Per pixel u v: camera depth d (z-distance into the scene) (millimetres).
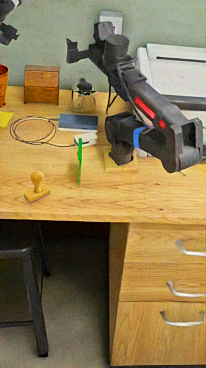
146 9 1520
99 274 1911
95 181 1268
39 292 1501
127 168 1311
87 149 1380
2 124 1411
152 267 1322
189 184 1309
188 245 1286
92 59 1286
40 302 1515
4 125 1408
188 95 1371
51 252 1972
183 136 1085
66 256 1965
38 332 1544
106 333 1701
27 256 1402
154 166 1355
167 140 1063
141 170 1332
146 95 1136
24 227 1453
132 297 1387
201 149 1100
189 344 1545
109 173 1303
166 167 1092
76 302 1790
